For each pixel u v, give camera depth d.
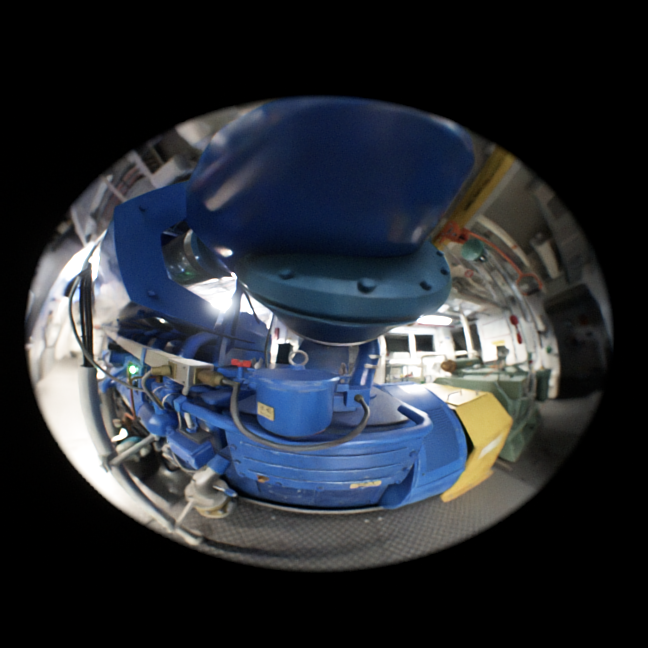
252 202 0.052
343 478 0.128
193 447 0.089
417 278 0.115
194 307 0.158
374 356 0.487
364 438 0.121
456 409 0.318
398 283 0.112
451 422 0.257
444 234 0.379
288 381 0.142
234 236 0.096
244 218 0.071
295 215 0.074
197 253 0.117
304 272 0.120
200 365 0.156
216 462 0.173
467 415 0.261
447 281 0.115
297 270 0.122
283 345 1.122
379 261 0.124
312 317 0.134
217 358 0.333
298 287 0.114
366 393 0.270
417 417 0.160
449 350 2.302
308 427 0.133
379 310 0.114
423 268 0.122
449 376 0.819
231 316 0.394
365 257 0.127
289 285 0.115
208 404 0.196
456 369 0.830
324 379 0.166
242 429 0.099
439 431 0.242
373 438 0.119
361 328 0.138
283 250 0.128
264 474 0.130
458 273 0.825
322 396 0.159
